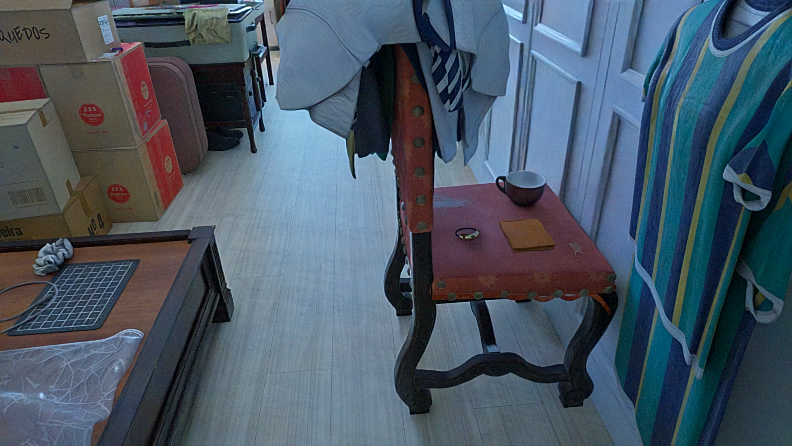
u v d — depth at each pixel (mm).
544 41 1564
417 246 1100
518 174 1425
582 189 1366
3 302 1338
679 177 743
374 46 781
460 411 1379
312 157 2913
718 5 710
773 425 763
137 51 2249
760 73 574
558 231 1272
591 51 1262
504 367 1300
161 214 2359
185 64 2620
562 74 1413
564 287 1170
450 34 786
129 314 1281
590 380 1329
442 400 1413
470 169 2712
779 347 742
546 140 1602
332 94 865
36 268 1444
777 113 531
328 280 1903
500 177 1412
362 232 2191
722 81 637
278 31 937
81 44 1939
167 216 2363
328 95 870
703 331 700
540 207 1381
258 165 2837
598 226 1288
